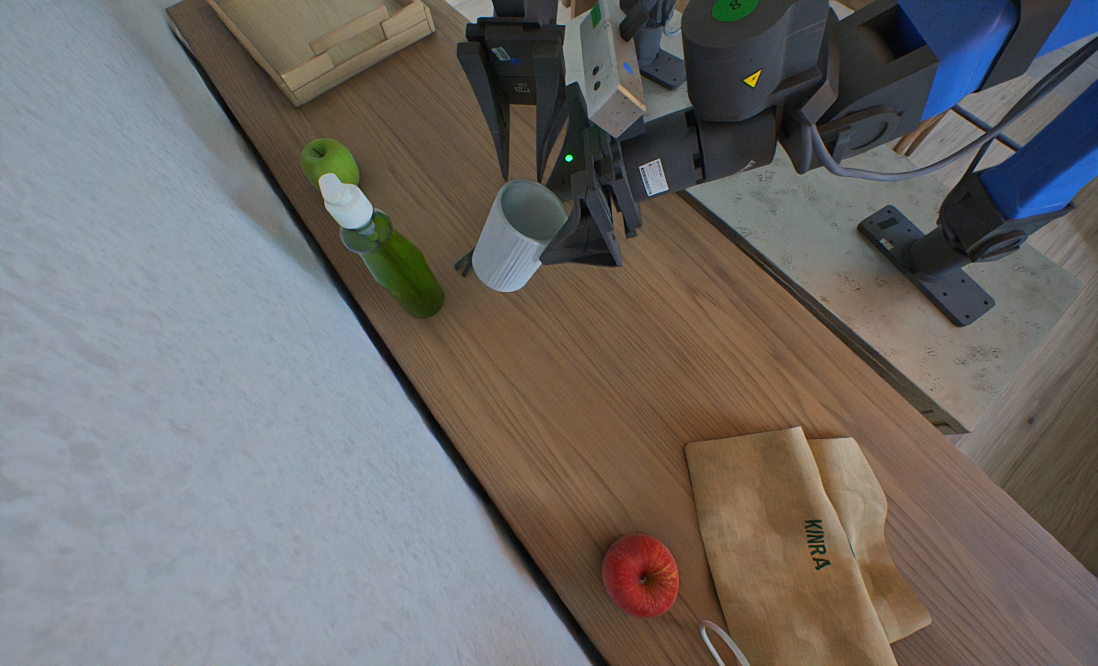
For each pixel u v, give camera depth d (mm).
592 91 211
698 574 399
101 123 228
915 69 203
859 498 396
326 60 625
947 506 412
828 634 350
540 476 436
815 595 365
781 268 527
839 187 572
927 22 204
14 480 81
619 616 388
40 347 106
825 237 542
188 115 434
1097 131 281
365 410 316
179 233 228
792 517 385
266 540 134
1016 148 386
